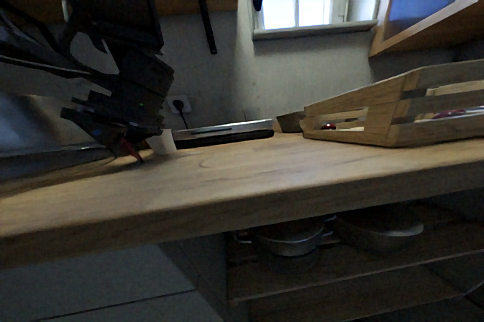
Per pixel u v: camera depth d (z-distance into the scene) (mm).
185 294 164
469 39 520
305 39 499
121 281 135
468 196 366
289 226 253
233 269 320
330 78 570
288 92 576
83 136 293
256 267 318
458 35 476
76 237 72
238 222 82
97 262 118
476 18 389
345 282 486
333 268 295
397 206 340
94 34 130
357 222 309
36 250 73
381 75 589
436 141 121
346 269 290
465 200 372
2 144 217
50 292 130
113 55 173
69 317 157
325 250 337
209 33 427
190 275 157
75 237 72
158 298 161
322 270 294
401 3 473
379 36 496
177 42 461
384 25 478
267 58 512
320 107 206
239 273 310
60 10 369
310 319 407
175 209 72
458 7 333
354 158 110
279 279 287
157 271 135
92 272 123
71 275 122
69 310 149
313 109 224
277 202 78
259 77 537
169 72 177
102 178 153
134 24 146
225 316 235
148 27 152
